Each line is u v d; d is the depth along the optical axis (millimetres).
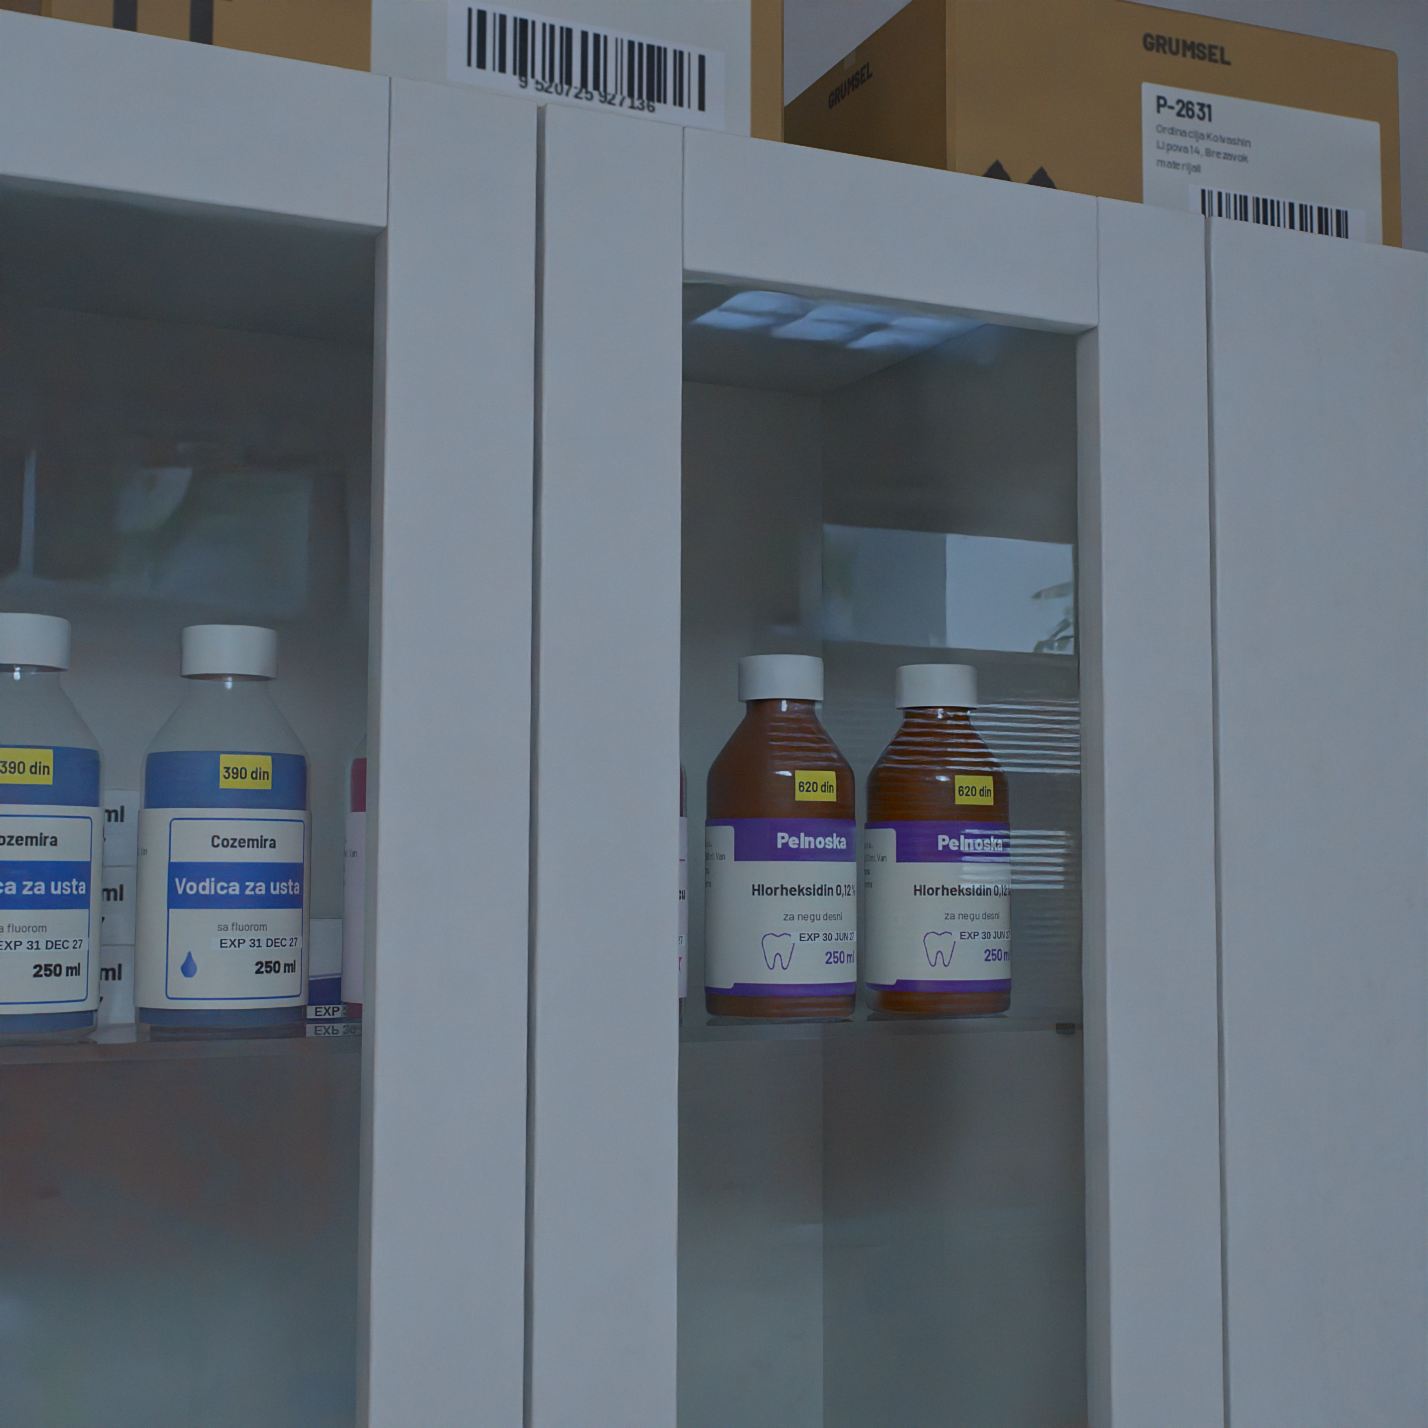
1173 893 845
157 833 740
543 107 756
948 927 859
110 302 968
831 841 834
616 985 740
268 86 710
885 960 869
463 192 737
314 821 1015
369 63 785
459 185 737
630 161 766
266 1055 997
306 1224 999
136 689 983
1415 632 910
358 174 721
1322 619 888
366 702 1030
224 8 761
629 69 835
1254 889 862
